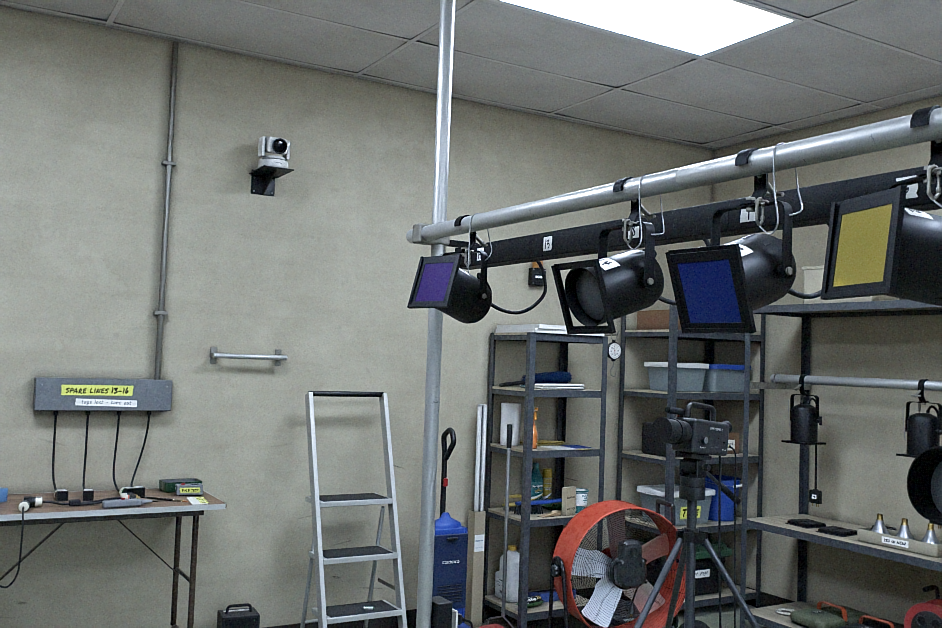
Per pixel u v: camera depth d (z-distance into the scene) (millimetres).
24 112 3970
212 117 4388
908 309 4731
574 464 5432
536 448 4870
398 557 4395
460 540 4546
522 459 5243
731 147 5956
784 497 5424
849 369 5092
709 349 6000
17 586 3903
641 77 4606
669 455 5195
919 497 1846
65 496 3764
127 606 4128
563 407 5361
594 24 3912
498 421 5168
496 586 5027
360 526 4719
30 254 3966
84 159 4089
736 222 1990
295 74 4609
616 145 5667
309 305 4612
